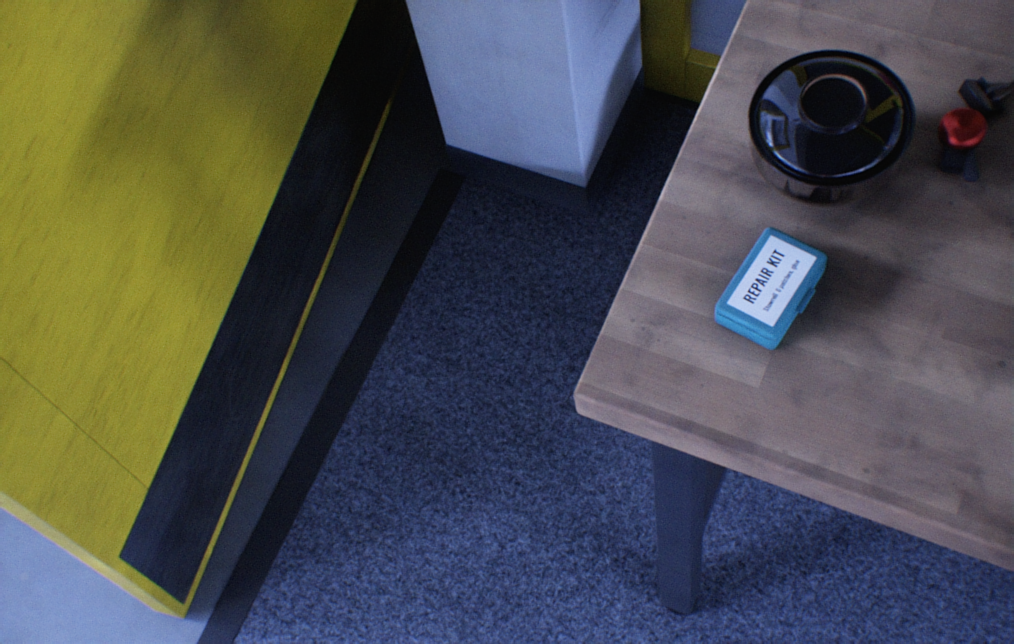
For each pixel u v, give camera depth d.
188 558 1.790
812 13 1.161
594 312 1.955
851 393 1.019
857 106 1.018
